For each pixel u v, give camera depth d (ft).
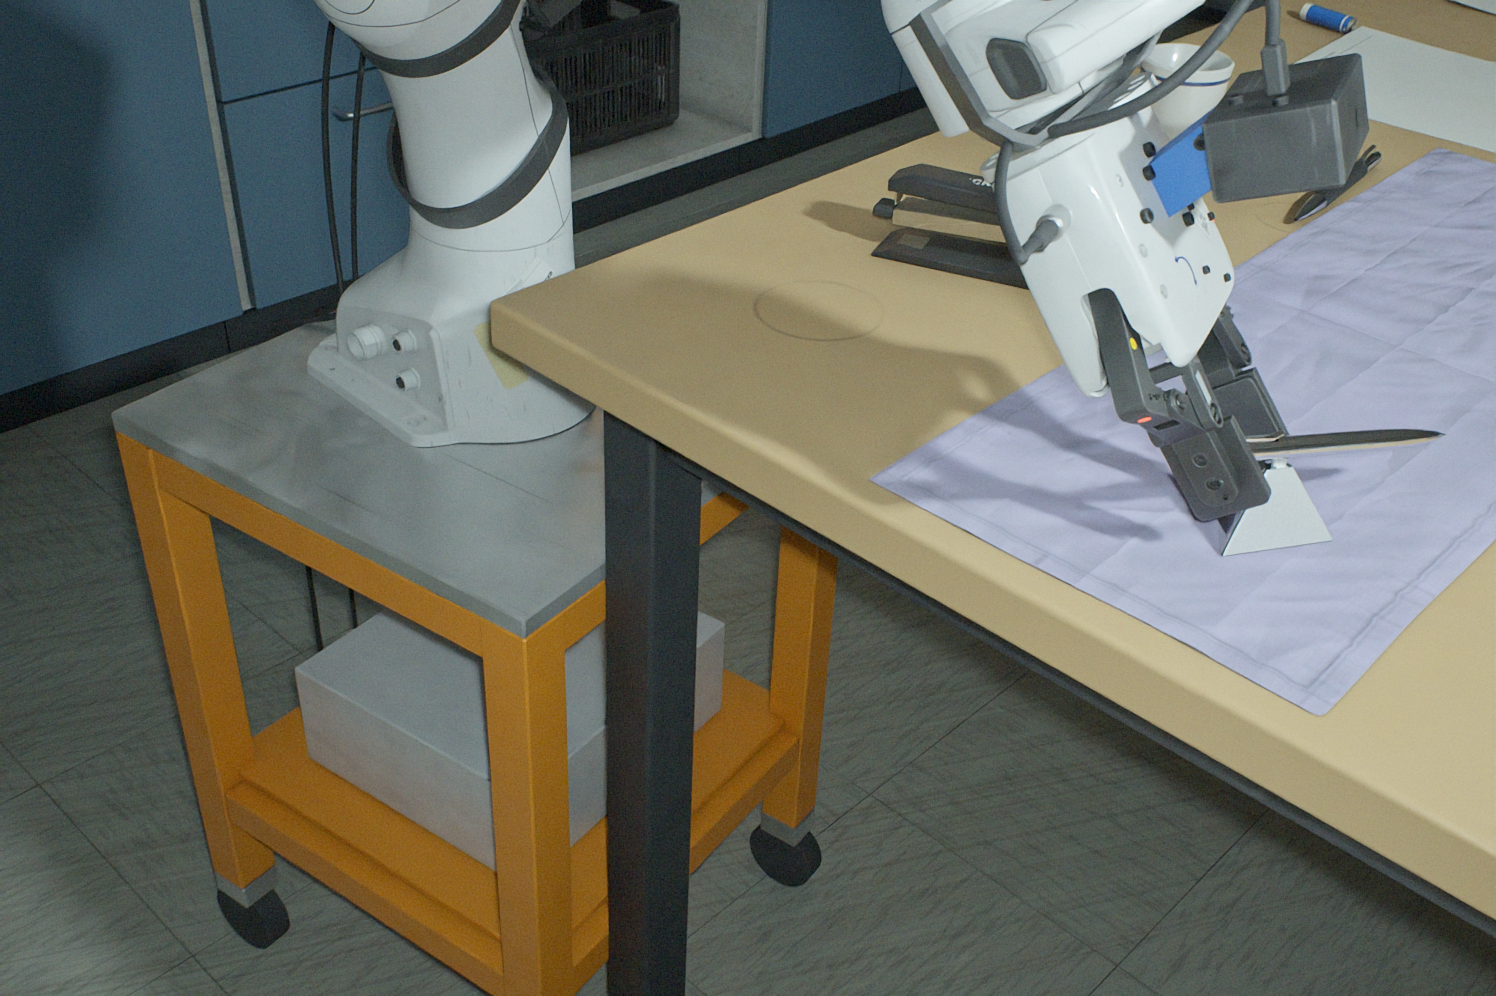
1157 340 1.916
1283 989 4.616
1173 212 1.957
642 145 9.131
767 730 4.399
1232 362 2.143
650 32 8.960
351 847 4.002
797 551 4.095
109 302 6.715
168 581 3.781
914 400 2.487
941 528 2.184
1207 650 1.974
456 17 2.882
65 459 6.708
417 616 3.212
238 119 6.790
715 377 2.523
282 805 4.143
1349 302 2.841
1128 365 1.912
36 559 6.110
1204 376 2.005
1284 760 1.867
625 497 2.938
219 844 4.330
